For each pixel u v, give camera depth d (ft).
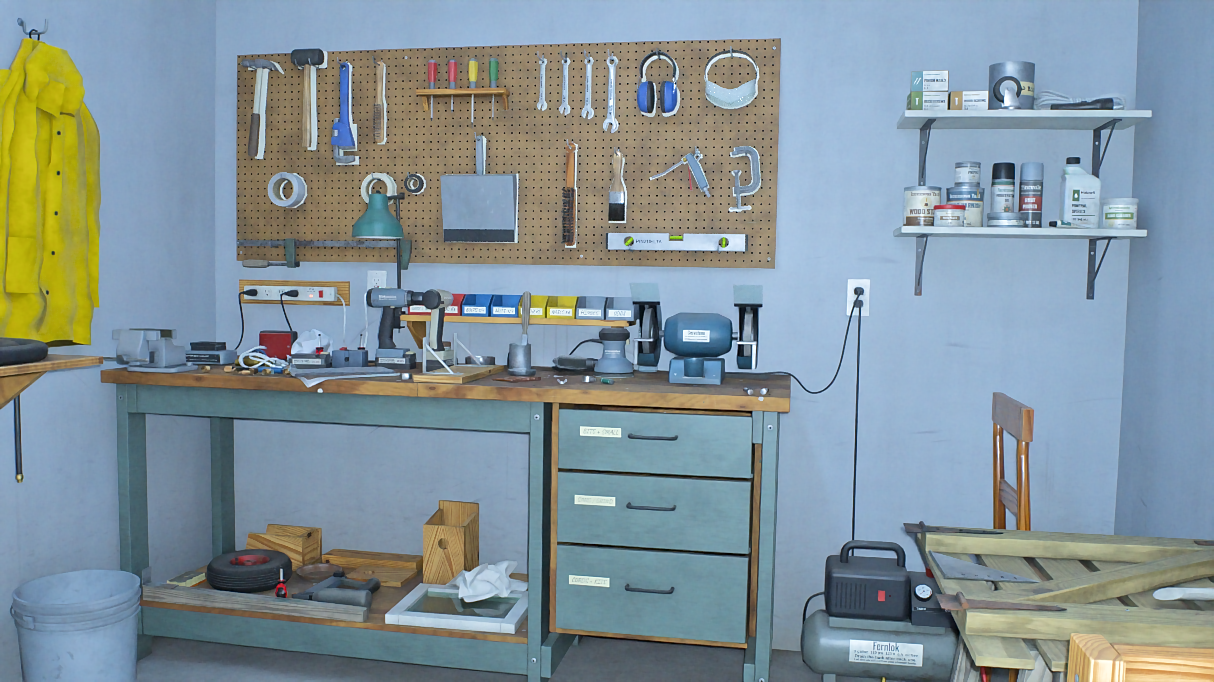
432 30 10.764
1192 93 8.082
